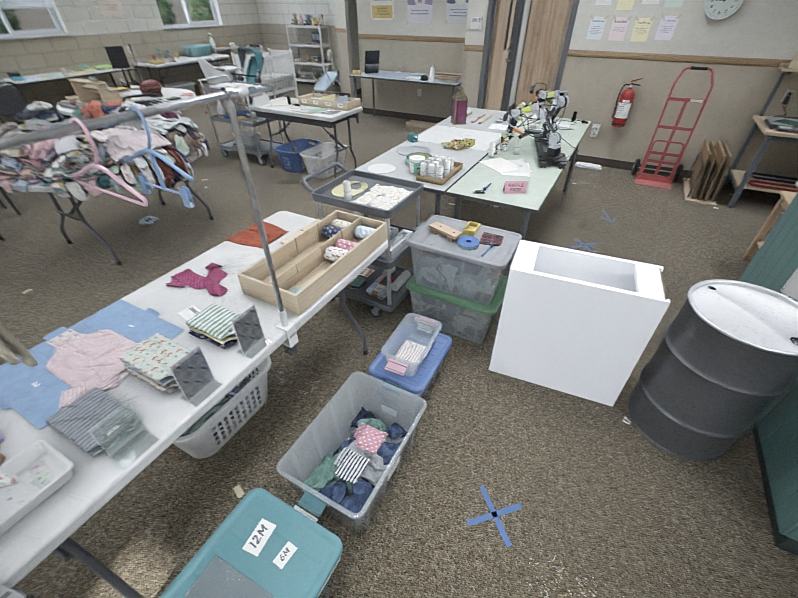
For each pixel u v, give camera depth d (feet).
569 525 5.292
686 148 14.825
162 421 3.792
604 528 5.261
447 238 7.303
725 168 12.792
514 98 24.549
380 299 8.501
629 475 5.843
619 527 5.271
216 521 5.339
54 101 22.135
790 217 7.311
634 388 6.760
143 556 5.006
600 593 4.688
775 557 4.986
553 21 21.481
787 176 13.885
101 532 5.231
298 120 14.270
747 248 11.105
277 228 6.919
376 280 8.892
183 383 3.834
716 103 13.722
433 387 7.167
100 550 5.061
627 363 6.190
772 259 7.457
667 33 13.337
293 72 26.915
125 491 5.665
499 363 7.285
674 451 6.072
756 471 5.889
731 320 5.077
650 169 15.280
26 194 14.237
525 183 8.103
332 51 30.453
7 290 9.564
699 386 5.331
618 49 14.186
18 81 19.207
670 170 15.445
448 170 8.782
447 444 6.253
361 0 20.552
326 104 14.398
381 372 6.410
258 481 5.779
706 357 5.120
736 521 5.329
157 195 14.147
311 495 4.696
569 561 4.954
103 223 12.397
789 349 4.659
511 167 9.415
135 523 5.320
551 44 22.091
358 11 20.932
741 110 13.514
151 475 5.854
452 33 19.361
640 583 4.767
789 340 4.751
